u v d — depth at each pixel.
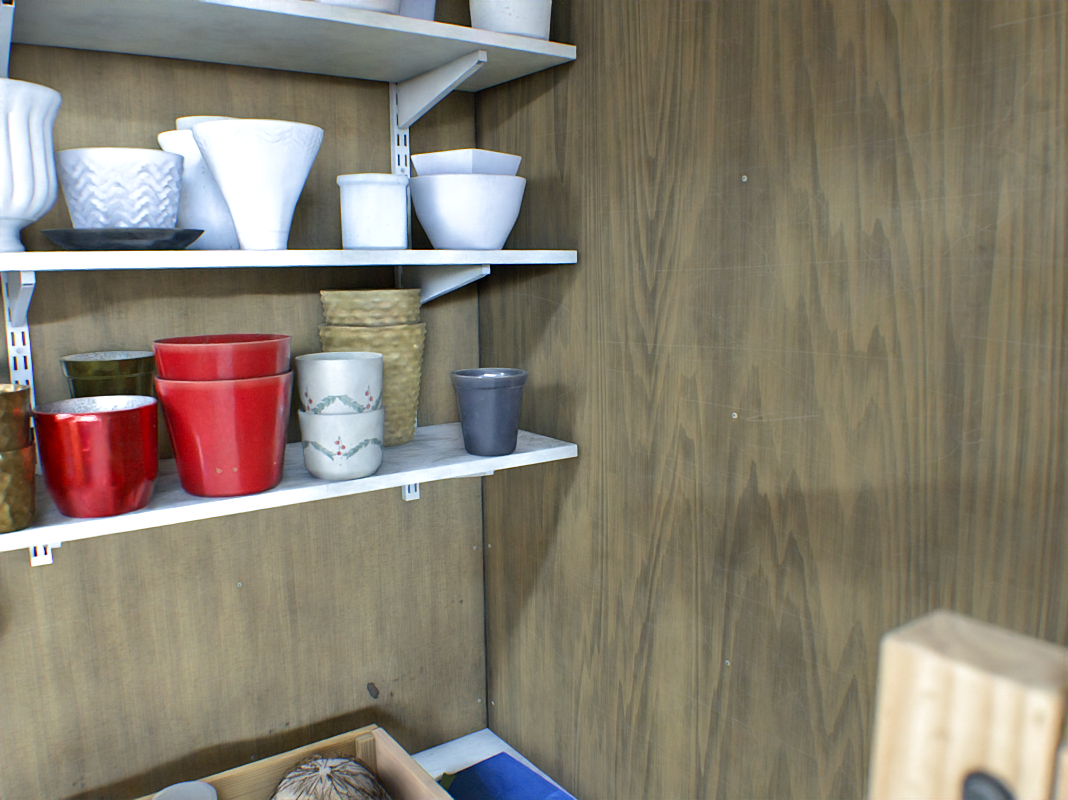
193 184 1.096
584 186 1.244
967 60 0.770
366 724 1.485
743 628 1.072
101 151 0.881
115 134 1.145
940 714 0.242
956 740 0.239
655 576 1.200
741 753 1.094
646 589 1.218
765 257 0.988
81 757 1.214
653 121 1.115
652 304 1.151
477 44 1.126
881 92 0.845
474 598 1.586
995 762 0.230
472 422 1.211
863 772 0.941
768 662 1.043
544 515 1.411
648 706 1.239
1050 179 0.722
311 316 1.340
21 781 1.170
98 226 0.908
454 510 1.537
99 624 1.209
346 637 1.443
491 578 1.572
